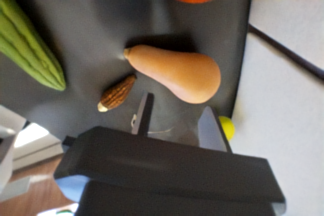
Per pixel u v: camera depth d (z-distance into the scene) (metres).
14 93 0.176
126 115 0.276
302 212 0.204
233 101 0.337
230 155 0.071
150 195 0.052
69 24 0.139
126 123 0.294
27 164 1.821
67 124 0.251
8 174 0.339
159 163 0.060
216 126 0.108
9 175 0.340
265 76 0.193
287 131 0.184
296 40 0.127
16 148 1.508
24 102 0.191
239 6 0.170
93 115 0.253
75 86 0.199
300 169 0.179
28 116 0.211
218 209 0.052
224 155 0.071
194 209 0.051
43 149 1.659
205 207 0.052
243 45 0.221
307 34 0.116
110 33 0.160
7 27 0.099
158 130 0.344
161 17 0.162
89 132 0.066
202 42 0.201
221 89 0.291
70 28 0.142
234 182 0.060
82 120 0.254
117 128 0.298
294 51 0.134
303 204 0.195
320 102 0.126
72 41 0.153
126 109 0.264
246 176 0.064
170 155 0.064
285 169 0.211
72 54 0.164
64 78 0.184
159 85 0.242
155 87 0.243
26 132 1.365
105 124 0.279
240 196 0.056
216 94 0.299
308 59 0.123
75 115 0.241
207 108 0.129
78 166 0.051
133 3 0.142
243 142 0.352
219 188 0.057
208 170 0.062
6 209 1.493
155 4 0.149
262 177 0.065
